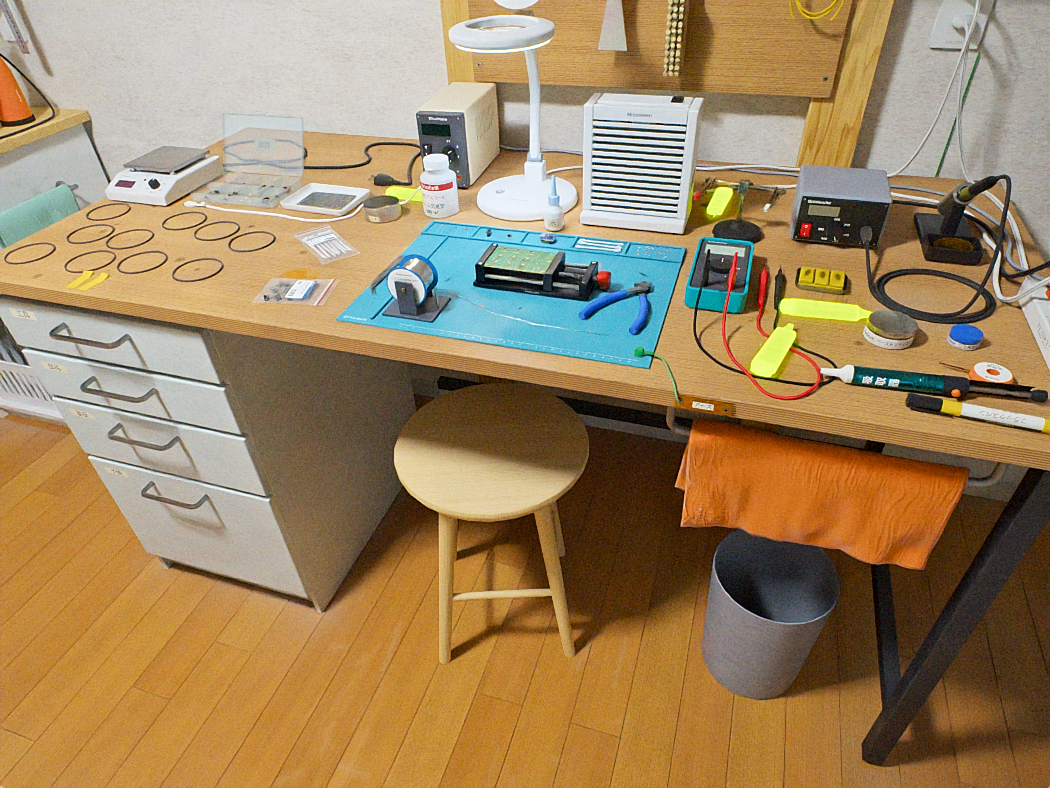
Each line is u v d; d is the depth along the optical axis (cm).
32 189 159.6
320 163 131.2
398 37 133.1
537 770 113.1
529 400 118.1
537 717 120.0
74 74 162.6
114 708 124.1
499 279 89.3
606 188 101.4
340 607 139.2
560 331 81.5
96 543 154.9
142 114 163.6
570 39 118.8
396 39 133.5
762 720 118.2
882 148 118.8
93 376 107.5
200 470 115.3
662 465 168.0
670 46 111.4
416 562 147.5
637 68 118.3
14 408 186.5
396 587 142.6
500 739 117.3
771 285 88.8
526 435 111.0
